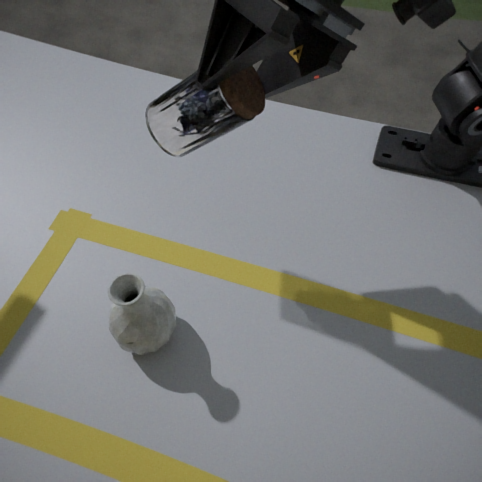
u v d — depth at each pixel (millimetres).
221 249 607
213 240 615
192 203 646
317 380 520
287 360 532
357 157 685
